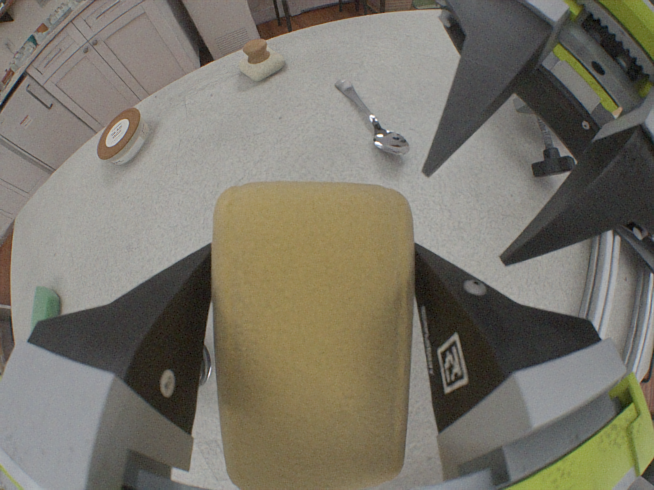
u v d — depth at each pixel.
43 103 0.693
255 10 1.302
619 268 0.199
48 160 1.047
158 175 0.289
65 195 0.315
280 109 0.288
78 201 0.305
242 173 0.273
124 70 0.895
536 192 0.235
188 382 0.061
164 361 0.051
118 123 0.284
